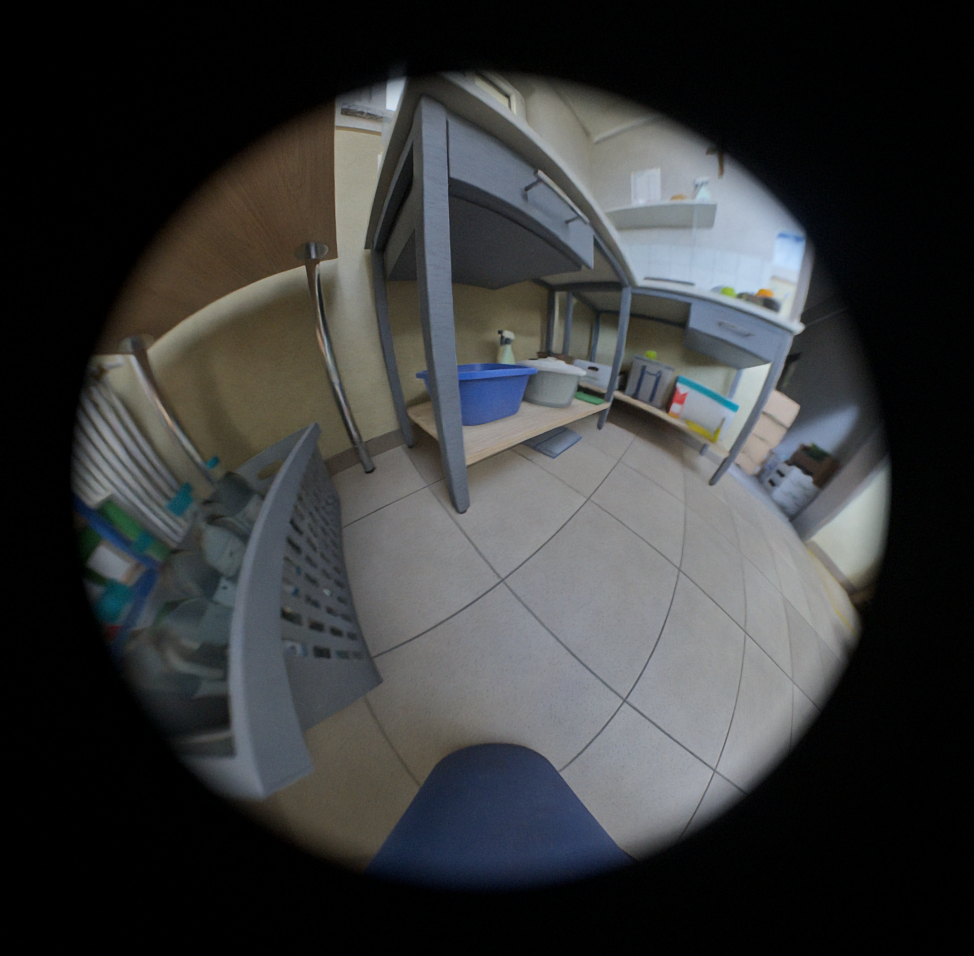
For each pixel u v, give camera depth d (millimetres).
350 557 313
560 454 600
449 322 164
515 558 322
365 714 88
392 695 126
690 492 409
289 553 126
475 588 280
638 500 410
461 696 139
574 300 717
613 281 317
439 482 501
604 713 82
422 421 460
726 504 323
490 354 697
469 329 569
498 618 237
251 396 218
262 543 77
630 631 176
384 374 500
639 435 778
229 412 174
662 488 440
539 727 90
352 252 161
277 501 119
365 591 261
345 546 333
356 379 448
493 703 129
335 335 318
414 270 241
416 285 352
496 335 649
